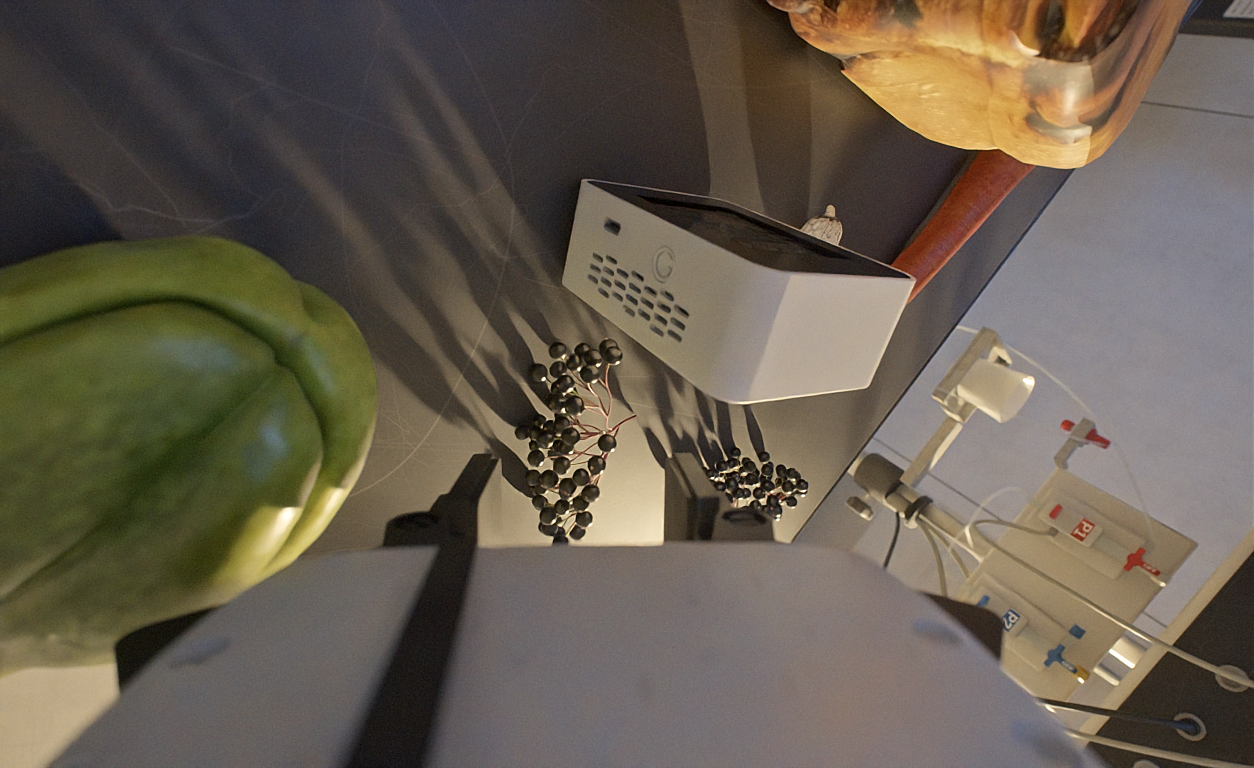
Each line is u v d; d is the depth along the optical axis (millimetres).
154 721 55
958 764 50
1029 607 655
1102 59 156
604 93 196
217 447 106
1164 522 1685
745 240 179
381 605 74
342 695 56
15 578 100
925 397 2192
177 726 54
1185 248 1861
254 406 108
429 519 127
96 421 95
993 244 389
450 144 177
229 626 72
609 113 200
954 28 163
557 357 228
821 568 89
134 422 98
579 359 218
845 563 92
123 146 138
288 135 155
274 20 142
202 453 105
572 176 203
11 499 94
